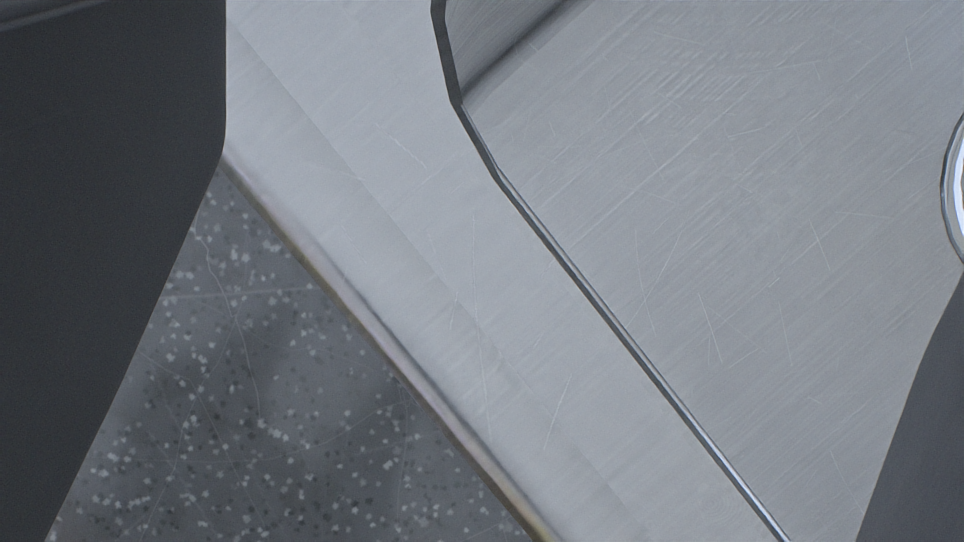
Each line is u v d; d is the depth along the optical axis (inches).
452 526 8.04
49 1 2.12
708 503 8.07
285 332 7.71
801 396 15.76
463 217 7.60
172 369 7.69
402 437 7.90
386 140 7.47
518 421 7.80
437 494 7.99
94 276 2.50
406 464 7.93
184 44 2.50
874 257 15.53
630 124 14.96
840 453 15.95
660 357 15.50
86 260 2.46
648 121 14.97
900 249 15.54
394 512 7.98
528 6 13.10
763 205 15.28
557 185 15.01
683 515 8.07
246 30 7.29
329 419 7.84
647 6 14.73
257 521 7.91
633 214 15.15
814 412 15.82
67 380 2.56
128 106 2.39
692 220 15.23
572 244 15.15
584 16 14.68
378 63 7.39
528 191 14.99
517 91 14.77
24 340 2.37
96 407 2.71
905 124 15.27
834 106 15.15
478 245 7.64
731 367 15.61
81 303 2.50
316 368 7.77
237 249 7.60
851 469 16.00
